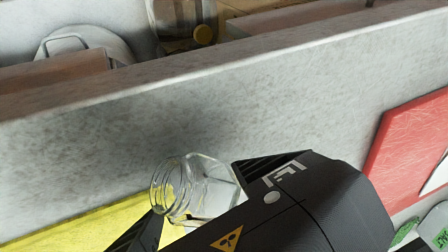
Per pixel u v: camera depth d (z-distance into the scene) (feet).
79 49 1.762
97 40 2.002
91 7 2.311
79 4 2.263
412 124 0.986
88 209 0.628
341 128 0.878
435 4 0.768
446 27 0.793
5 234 0.572
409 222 1.967
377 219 0.252
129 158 0.591
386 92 0.864
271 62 0.599
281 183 0.298
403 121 0.942
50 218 0.597
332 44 0.643
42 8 2.176
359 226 0.235
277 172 0.384
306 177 0.283
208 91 0.574
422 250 6.973
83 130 0.507
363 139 0.984
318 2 1.252
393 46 0.743
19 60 2.319
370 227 0.243
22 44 2.261
